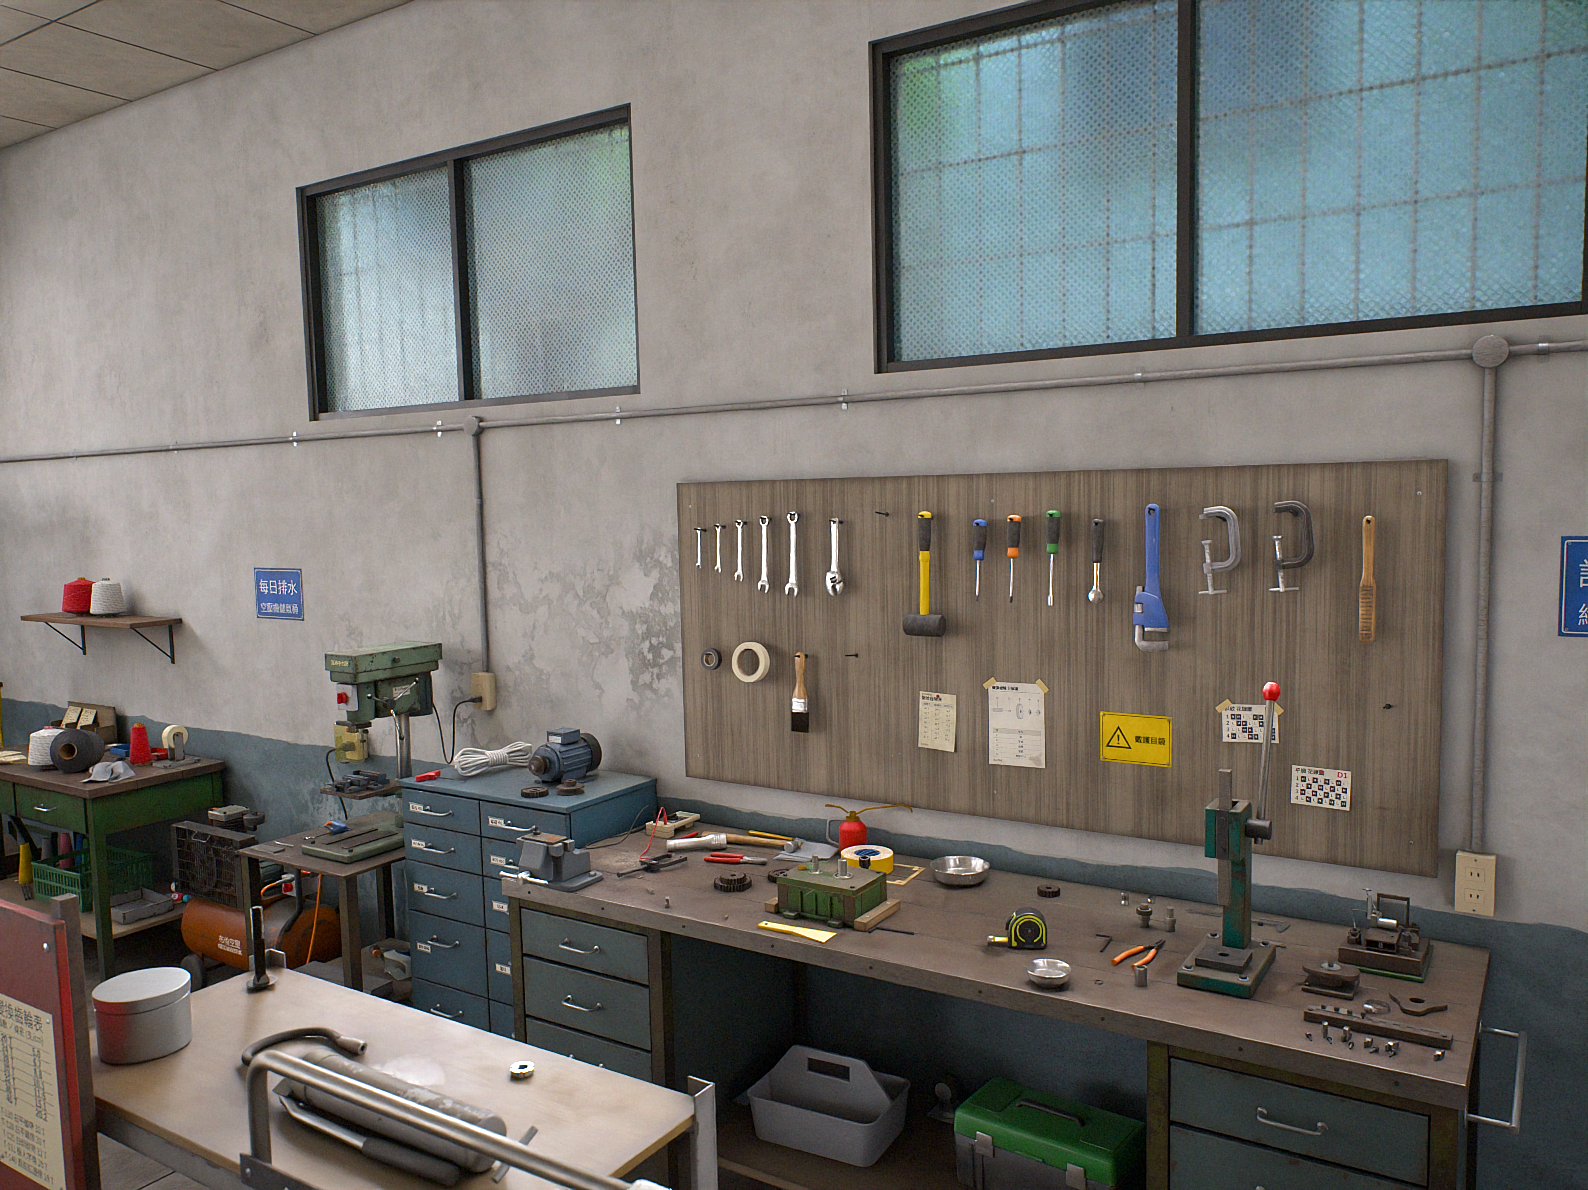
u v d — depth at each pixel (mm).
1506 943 2515
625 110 3596
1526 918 2491
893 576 3186
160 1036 1451
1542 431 2401
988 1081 3202
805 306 3296
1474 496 2475
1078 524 2901
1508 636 2464
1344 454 2600
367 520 4371
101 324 5212
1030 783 3027
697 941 3034
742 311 3409
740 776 3518
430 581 4216
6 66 4509
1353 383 2578
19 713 5919
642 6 3504
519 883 2984
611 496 3733
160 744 5253
